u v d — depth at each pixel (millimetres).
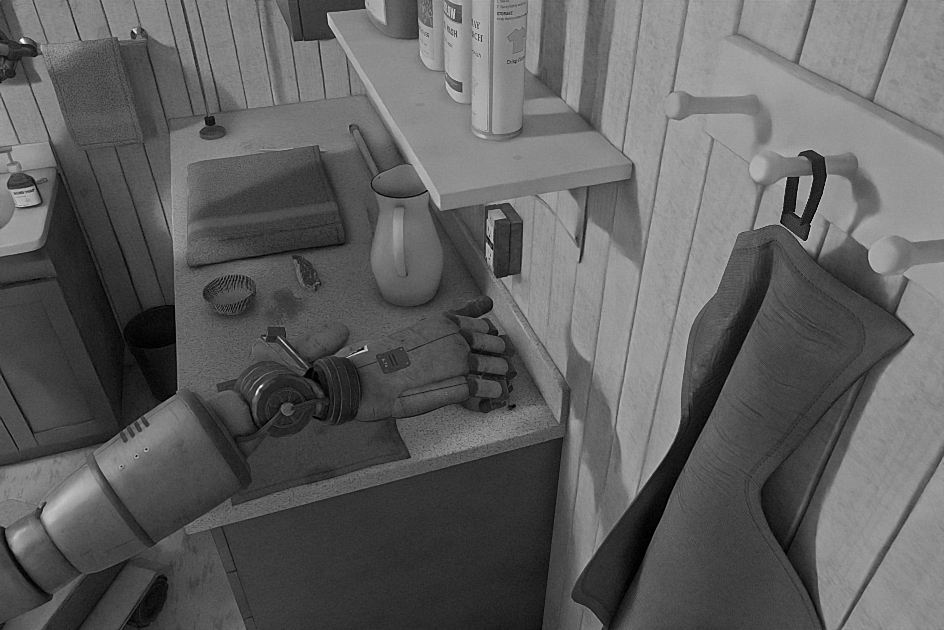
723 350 648
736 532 693
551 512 1430
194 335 1448
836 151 546
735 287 611
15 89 2097
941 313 511
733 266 611
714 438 657
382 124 2237
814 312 560
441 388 968
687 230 794
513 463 1300
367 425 1256
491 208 1307
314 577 1309
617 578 825
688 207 784
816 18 566
